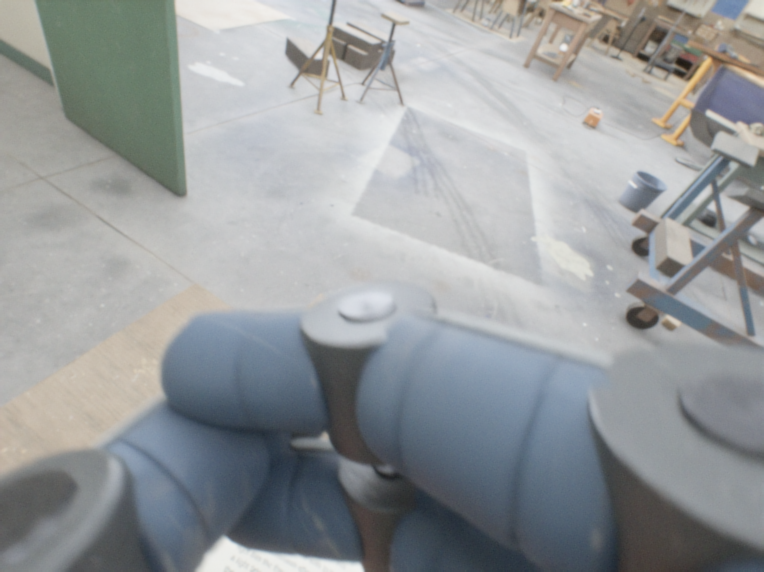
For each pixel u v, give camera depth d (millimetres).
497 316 1920
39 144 1868
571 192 3195
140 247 1616
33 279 1387
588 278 2381
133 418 52
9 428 449
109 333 1329
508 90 4791
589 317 2119
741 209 4121
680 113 6886
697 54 9741
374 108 3266
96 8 1525
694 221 2904
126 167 1923
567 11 5348
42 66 2174
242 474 51
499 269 2191
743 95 4210
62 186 1724
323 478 55
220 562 413
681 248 2184
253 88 2903
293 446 62
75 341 1279
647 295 2031
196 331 50
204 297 641
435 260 2087
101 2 1494
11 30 2161
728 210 3981
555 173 3379
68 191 1714
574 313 2106
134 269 1530
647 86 7870
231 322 50
